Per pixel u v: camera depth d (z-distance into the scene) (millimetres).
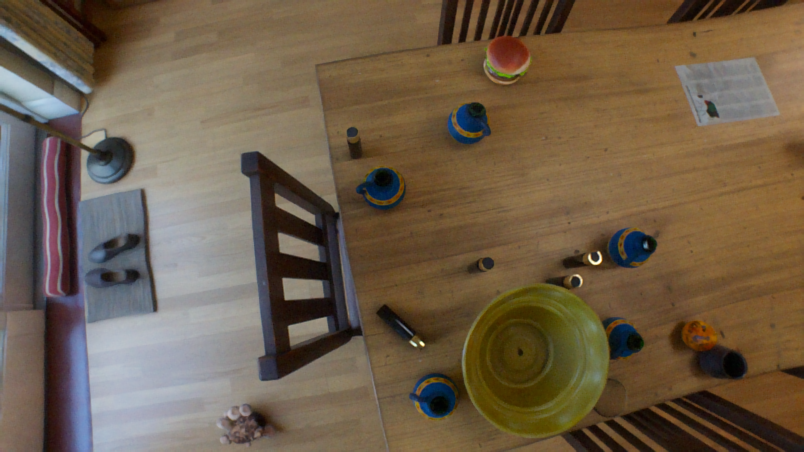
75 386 1492
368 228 914
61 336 1535
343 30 1901
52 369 1504
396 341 861
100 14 1904
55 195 1602
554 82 1015
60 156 1660
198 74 1831
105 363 1522
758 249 929
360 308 874
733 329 881
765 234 939
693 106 1017
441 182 943
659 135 992
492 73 977
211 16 1910
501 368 849
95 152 1597
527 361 846
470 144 966
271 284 672
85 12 1726
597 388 728
